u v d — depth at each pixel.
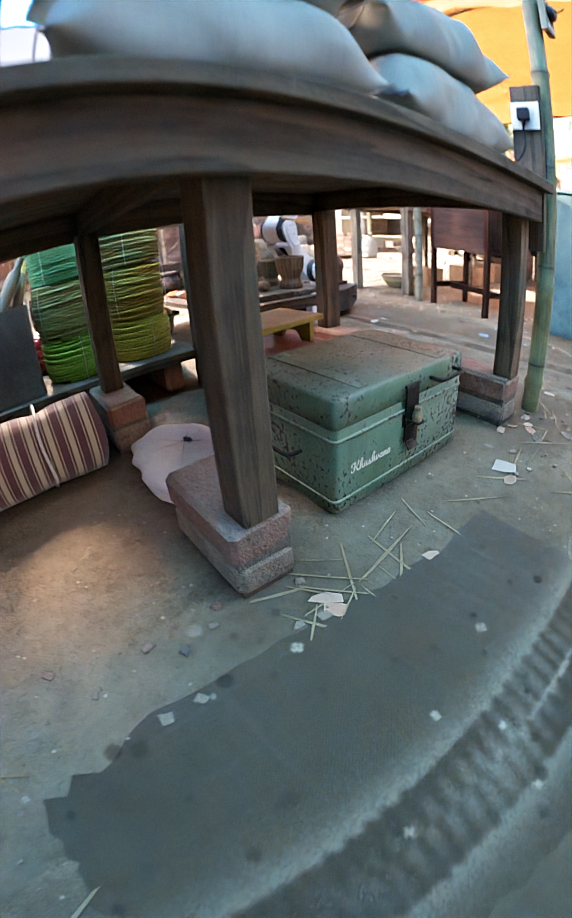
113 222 0.957
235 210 0.380
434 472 0.897
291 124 0.340
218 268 0.397
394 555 0.684
